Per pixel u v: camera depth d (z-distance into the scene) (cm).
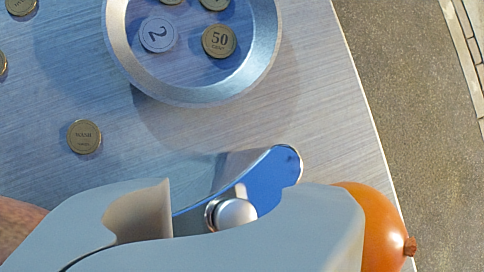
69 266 9.3
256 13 31.5
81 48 28.5
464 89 147.8
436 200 140.9
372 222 25.4
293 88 32.5
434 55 144.8
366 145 33.9
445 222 141.5
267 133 31.7
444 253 140.8
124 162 28.8
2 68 26.8
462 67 148.4
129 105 29.2
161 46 29.4
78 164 28.0
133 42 29.2
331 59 33.5
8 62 27.1
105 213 12.0
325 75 33.3
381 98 137.1
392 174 136.4
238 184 22.1
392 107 138.1
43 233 10.6
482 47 151.8
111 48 27.4
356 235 10.8
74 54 28.4
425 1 145.7
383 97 137.3
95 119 28.5
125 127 29.0
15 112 27.0
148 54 29.4
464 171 145.3
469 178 145.8
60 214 11.8
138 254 9.7
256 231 10.8
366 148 33.9
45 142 27.5
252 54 31.2
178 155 29.9
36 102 27.5
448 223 141.9
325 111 33.1
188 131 30.2
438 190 141.4
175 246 10.1
